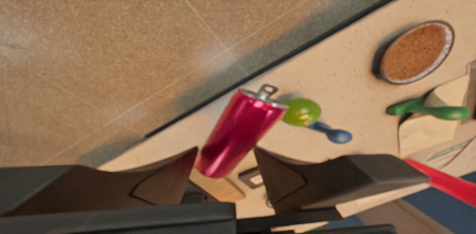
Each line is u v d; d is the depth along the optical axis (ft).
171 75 2.709
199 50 2.549
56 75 2.490
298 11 2.423
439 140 1.025
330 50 0.618
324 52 0.619
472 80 0.778
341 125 0.847
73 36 2.246
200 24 2.357
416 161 1.042
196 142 0.787
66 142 3.167
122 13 2.174
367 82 0.719
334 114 0.799
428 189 4.207
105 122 3.035
